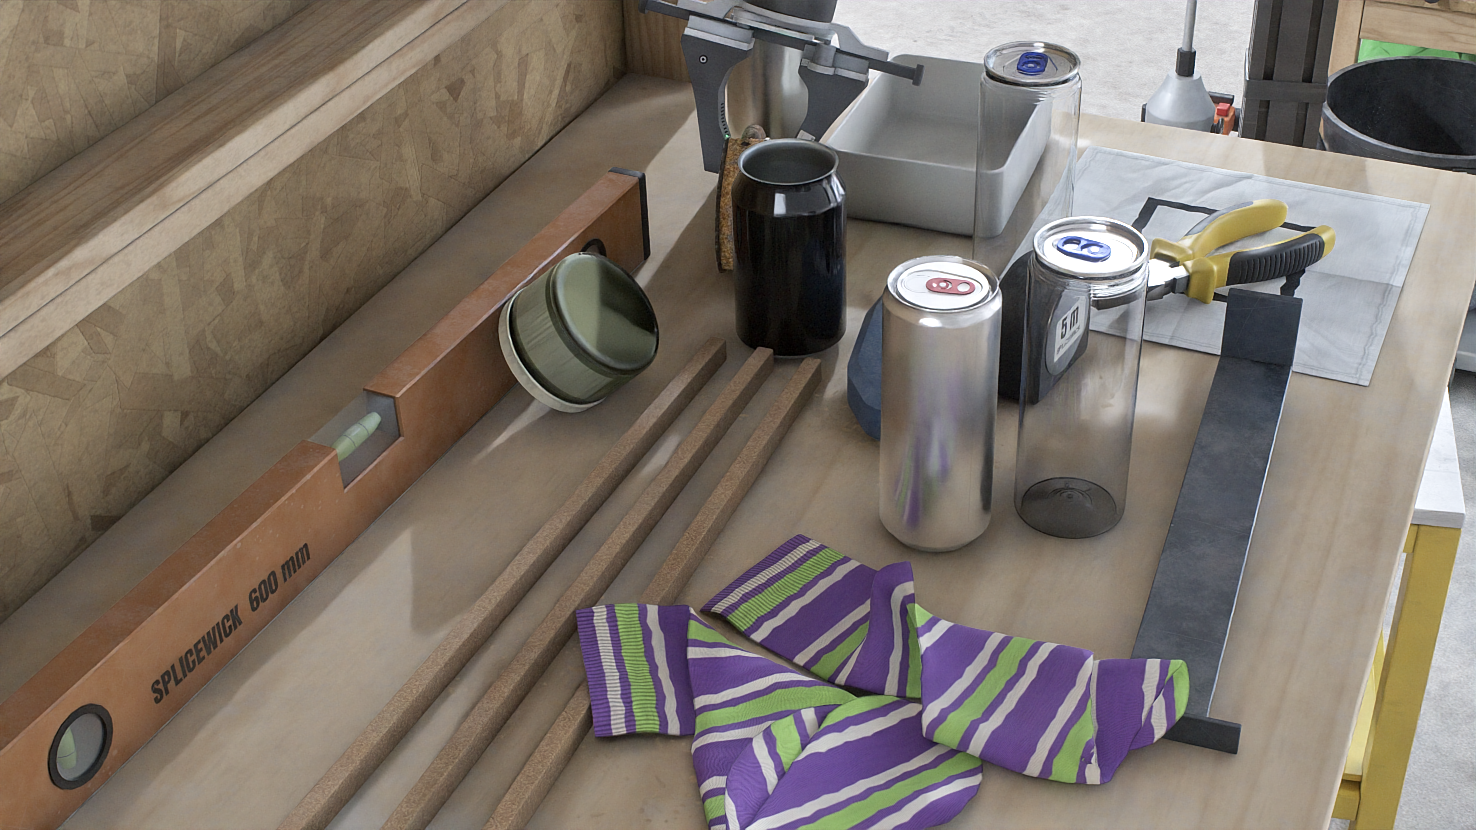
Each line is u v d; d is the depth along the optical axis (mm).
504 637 950
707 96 1196
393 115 1205
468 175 1304
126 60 972
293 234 1135
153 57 990
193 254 1053
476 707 888
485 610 944
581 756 880
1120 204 1287
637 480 1052
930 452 950
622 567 989
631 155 1370
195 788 871
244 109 987
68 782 850
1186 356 1136
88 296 856
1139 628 914
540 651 918
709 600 963
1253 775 857
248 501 947
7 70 899
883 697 892
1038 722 867
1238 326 1082
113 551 1016
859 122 1322
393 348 1171
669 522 1021
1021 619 948
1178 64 2674
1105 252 927
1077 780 849
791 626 945
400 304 1213
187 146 955
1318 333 1150
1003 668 902
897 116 1396
